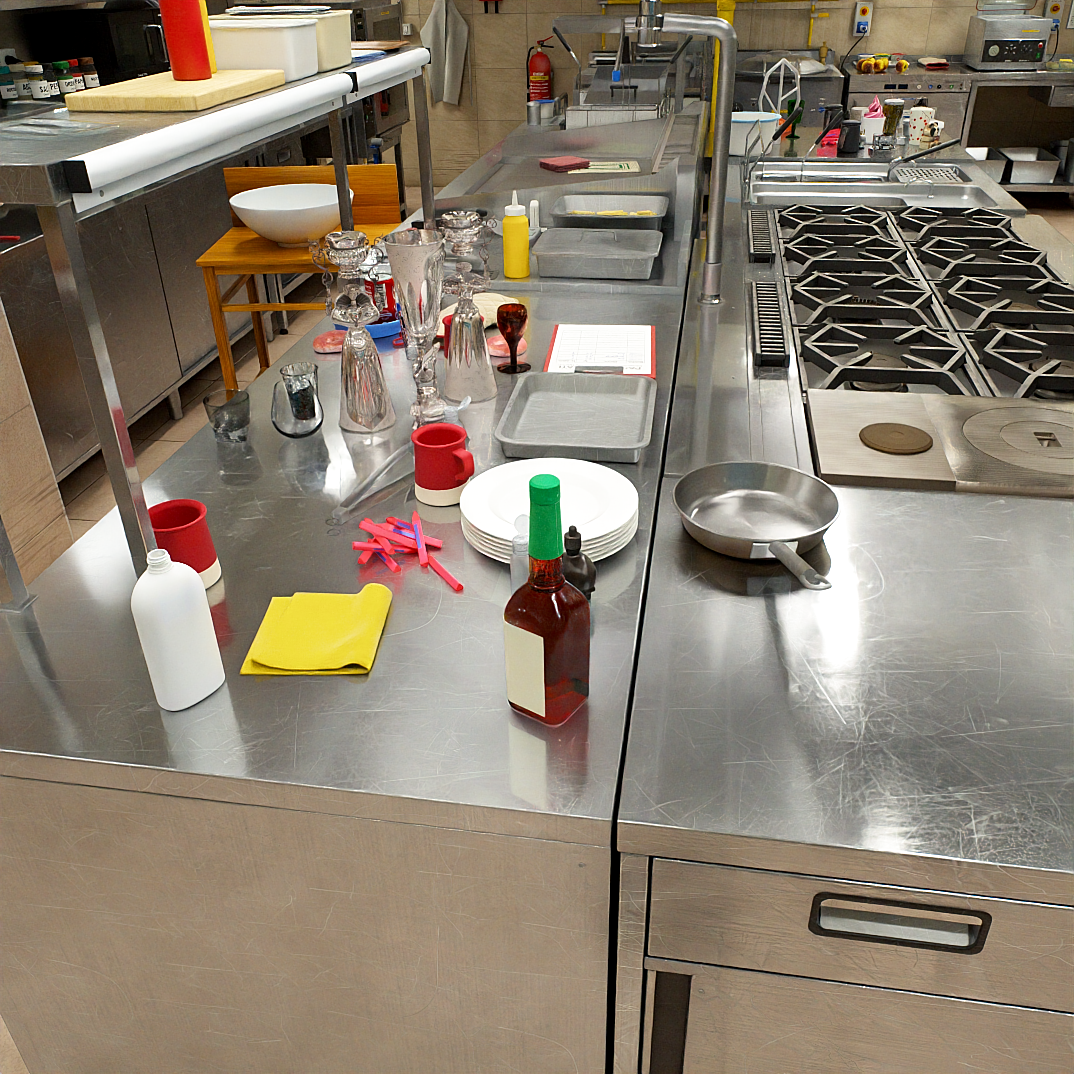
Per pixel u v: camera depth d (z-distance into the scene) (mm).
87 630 1270
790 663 1181
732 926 1022
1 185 1009
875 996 1040
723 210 2269
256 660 1181
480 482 1478
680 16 2083
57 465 3239
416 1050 1239
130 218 3549
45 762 1076
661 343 2153
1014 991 1000
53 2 3425
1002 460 1616
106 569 1397
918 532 1438
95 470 3653
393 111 6204
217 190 4200
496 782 1021
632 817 976
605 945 1072
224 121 1296
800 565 1207
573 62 7382
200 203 4068
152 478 1641
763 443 1731
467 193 3509
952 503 1511
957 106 6399
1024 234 2931
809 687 1142
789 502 1517
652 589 1324
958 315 2485
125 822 1105
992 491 1556
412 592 1330
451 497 1528
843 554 1390
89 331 1082
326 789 1021
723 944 1039
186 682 1115
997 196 3310
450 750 1064
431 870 1058
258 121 1390
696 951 1052
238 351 4734
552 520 986
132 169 1099
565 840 999
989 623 1242
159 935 1206
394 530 1417
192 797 1064
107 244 3425
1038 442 1671
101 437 1149
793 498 1516
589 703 1126
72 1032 1360
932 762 1033
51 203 1010
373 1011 1211
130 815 1097
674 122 3694
